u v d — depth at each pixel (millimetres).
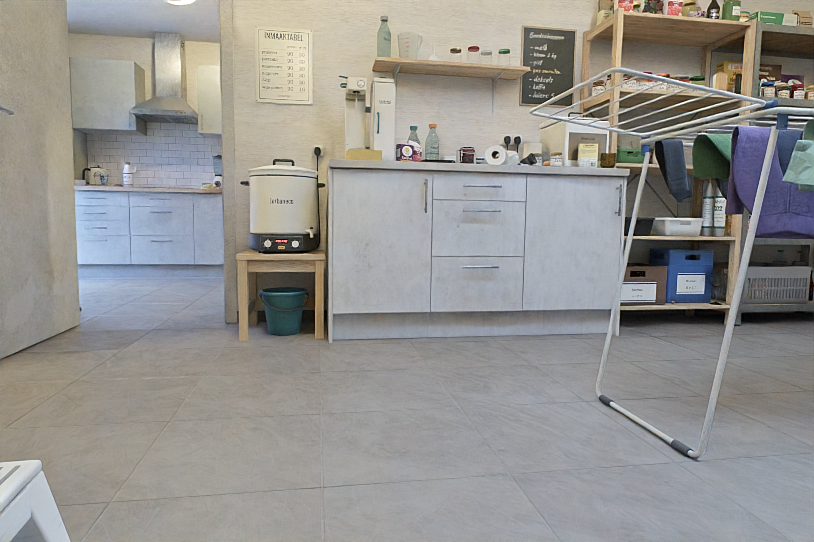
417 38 3067
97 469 1251
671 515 1087
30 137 2395
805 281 3218
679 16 2901
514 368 2167
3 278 2189
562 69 3218
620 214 2709
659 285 3080
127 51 5437
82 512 1068
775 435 1511
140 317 3156
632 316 3426
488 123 3185
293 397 1775
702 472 1278
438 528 1030
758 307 3157
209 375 2011
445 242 2613
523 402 1758
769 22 3152
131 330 2790
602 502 1134
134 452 1344
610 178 2728
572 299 2755
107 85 5136
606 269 2772
